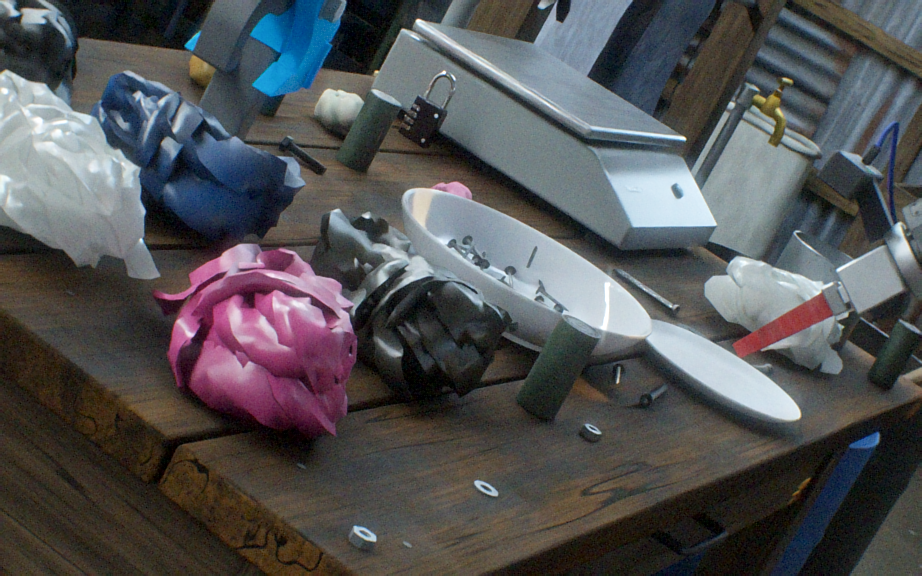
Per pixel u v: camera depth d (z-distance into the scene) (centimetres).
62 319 118.2
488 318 137.6
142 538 118.3
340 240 140.4
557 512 131.3
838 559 334.0
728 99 350.5
